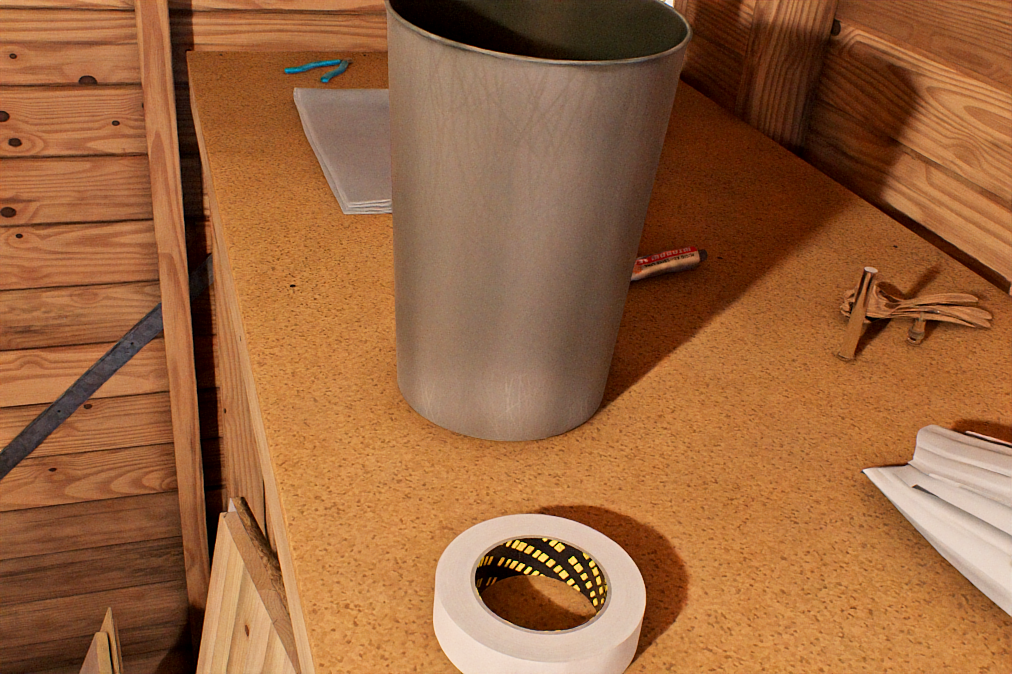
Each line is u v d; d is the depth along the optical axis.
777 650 0.609
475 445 0.760
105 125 1.706
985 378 0.914
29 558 2.084
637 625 0.575
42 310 1.831
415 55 0.624
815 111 1.535
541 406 0.749
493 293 0.681
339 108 1.391
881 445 0.807
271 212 1.091
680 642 0.608
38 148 1.691
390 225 1.089
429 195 0.666
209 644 1.146
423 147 0.651
